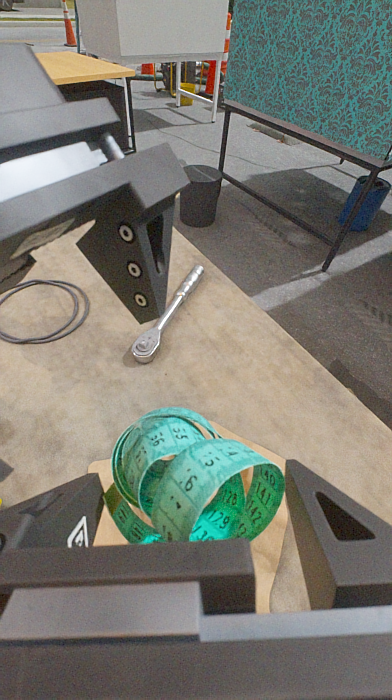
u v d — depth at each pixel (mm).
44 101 75
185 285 548
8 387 423
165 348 483
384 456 389
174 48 3039
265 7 1502
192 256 647
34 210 66
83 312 524
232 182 2305
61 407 408
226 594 59
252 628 54
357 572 74
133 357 457
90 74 873
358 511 90
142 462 104
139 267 109
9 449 369
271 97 1689
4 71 69
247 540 62
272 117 1764
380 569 74
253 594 59
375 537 82
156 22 2797
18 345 471
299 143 3580
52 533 81
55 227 78
